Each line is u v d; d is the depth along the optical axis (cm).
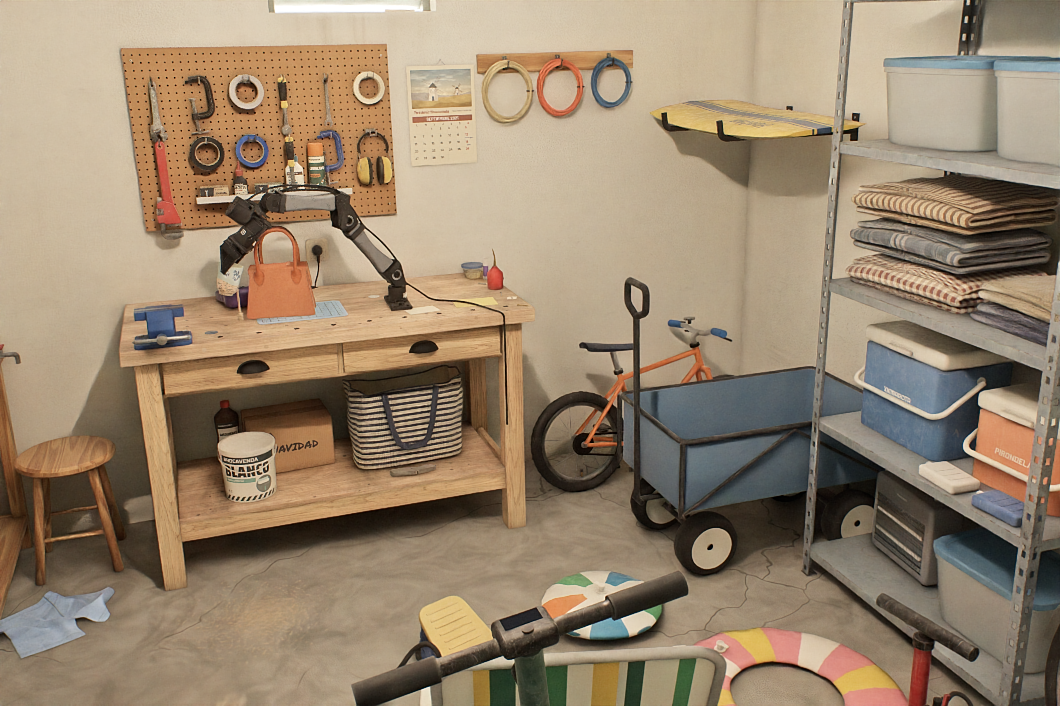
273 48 356.4
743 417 383.6
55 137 344.2
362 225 341.2
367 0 372.9
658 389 368.3
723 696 276.0
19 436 367.3
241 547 368.8
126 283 364.5
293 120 365.2
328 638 312.2
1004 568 281.2
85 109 344.8
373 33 368.2
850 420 325.6
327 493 353.6
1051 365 234.7
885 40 343.9
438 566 352.6
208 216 364.9
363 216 385.5
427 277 397.2
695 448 323.0
